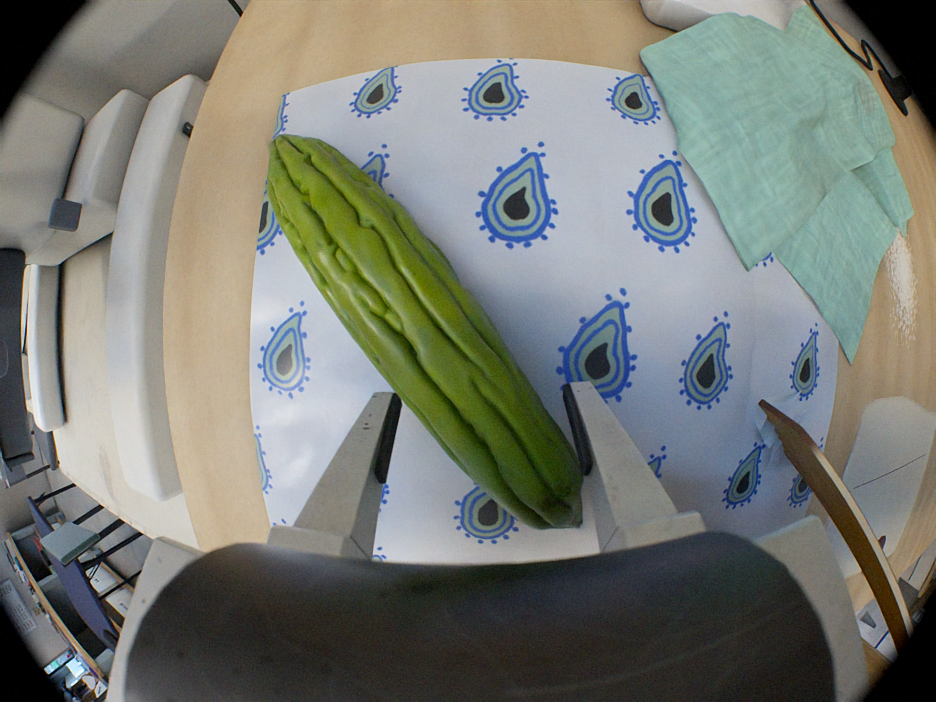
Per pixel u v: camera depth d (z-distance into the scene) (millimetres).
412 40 115
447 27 112
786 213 98
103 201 198
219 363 137
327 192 87
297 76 121
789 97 82
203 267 134
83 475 363
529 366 122
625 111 108
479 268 121
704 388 114
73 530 460
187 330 138
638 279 115
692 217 110
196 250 134
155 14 121
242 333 134
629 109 108
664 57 94
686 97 92
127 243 214
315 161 92
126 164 213
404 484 130
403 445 129
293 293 129
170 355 141
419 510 130
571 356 120
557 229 117
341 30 117
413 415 127
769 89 85
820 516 112
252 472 140
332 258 87
